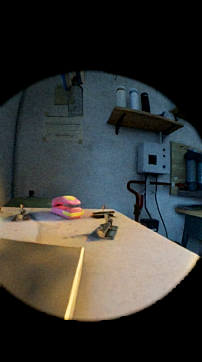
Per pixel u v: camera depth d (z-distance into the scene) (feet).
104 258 0.367
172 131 2.716
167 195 3.052
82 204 2.784
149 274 0.282
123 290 0.233
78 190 2.752
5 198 2.278
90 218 0.891
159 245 0.453
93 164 2.757
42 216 0.896
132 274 0.287
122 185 2.875
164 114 2.521
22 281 0.192
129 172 2.877
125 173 2.866
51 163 2.640
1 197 2.133
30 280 0.199
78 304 0.195
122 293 0.224
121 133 2.793
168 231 3.130
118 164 2.830
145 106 2.427
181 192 3.028
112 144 2.783
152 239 0.517
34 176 2.612
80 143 2.691
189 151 2.746
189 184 2.734
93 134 2.713
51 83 2.495
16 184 2.571
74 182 2.729
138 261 0.347
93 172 2.769
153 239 0.517
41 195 2.657
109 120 2.568
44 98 2.511
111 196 2.858
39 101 2.503
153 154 2.599
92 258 0.366
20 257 0.271
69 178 2.710
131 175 2.888
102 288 0.241
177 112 2.754
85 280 0.266
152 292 0.217
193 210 2.528
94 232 0.582
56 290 0.182
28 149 2.556
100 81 2.640
